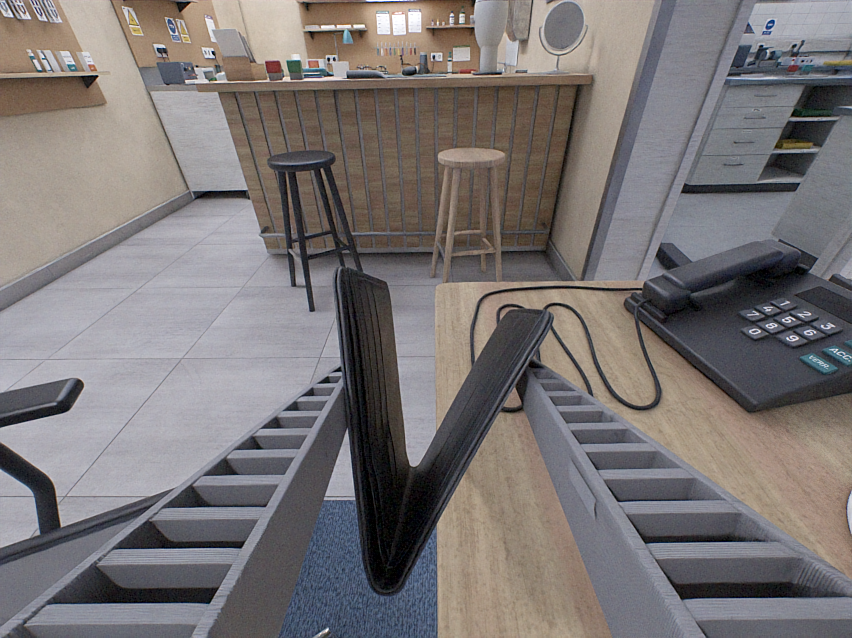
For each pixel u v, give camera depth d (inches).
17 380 55.65
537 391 4.22
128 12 102.46
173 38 120.18
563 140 73.34
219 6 147.45
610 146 56.90
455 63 174.42
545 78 61.94
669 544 2.23
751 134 113.23
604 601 2.60
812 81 104.15
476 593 8.42
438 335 16.44
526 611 8.13
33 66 77.99
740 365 13.29
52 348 61.94
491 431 12.11
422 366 56.56
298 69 64.17
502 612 8.12
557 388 4.46
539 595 8.37
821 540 9.21
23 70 76.07
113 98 98.14
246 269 84.88
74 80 86.89
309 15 164.27
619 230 61.47
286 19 165.68
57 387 18.08
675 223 103.57
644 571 2.08
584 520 2.93
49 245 81.48
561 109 70.07
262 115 71.61
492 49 66.23
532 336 4.43
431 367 56.34
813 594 2.09
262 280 80.35
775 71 156.04
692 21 44.97
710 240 93.50
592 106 63.20
